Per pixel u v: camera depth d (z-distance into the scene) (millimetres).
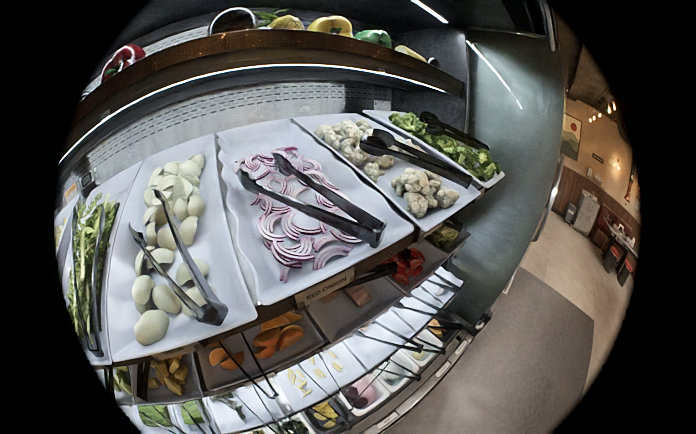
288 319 437
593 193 1776
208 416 272
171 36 200
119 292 111
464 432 544
